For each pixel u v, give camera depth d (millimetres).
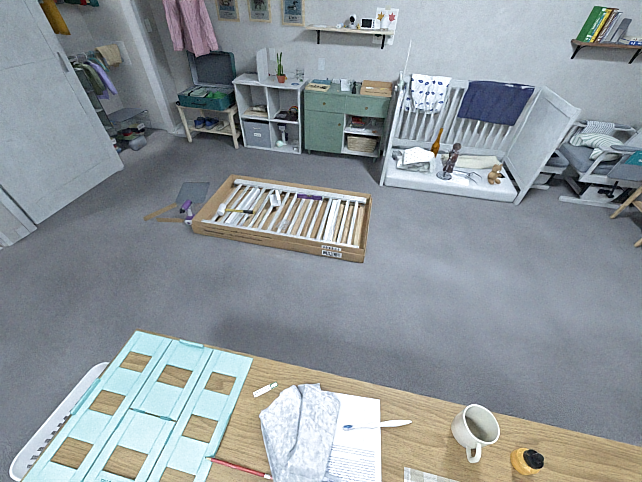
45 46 2160
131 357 832
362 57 2905
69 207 2503
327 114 2963
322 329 1715
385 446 693
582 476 663
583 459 687
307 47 2948
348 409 750
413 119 3217
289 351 1608
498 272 2102
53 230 2279
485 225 2506
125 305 1794
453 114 3093
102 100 3399
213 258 2112
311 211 2555
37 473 631
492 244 2326
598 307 1899
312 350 1617
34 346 1582
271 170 3090
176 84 3530
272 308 1812
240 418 727
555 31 2464
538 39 2523
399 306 1854
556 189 2991
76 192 2574
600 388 1514
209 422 718
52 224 2332
